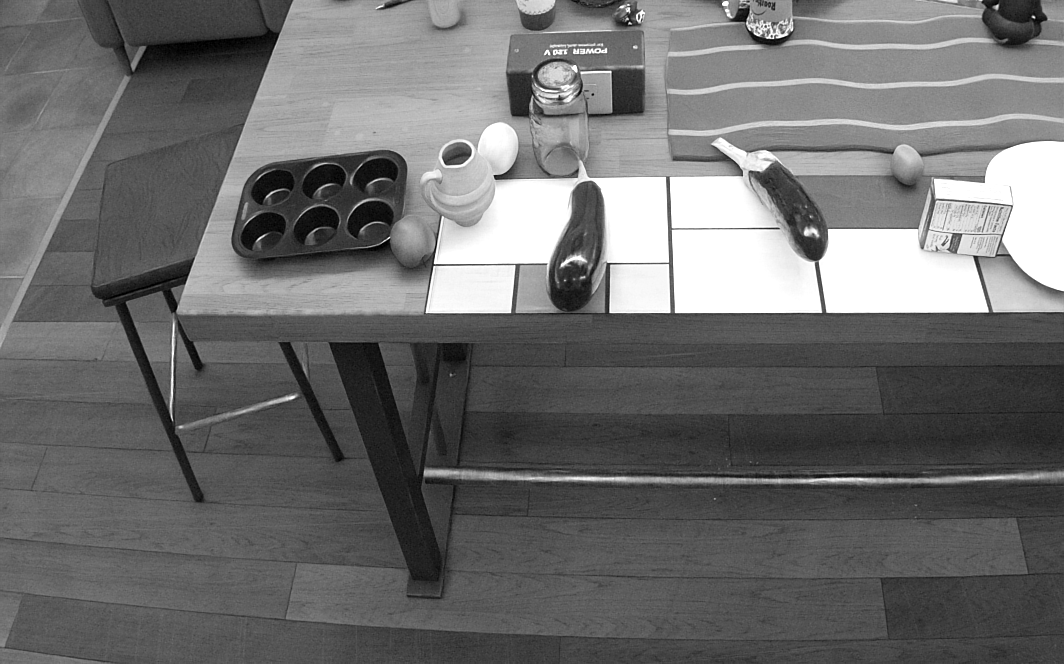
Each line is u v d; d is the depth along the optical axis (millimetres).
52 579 2093
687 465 2111
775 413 2164
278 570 2058
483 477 1852
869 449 2077
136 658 1958
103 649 1976
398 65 1555
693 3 1575
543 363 2325
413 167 1396
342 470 2200
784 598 1894
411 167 1397
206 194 1826
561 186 1336
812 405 2165
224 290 1288
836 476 1760
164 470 2250
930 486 1737
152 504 2193
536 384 2289
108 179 1897
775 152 1335
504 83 1494
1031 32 1398
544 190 1335
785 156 1328
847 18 1512
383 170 1382
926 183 1267
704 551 1979
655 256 1238
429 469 1871
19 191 2976
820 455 2084
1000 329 1145
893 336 1173
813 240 1095
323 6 1693
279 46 1631
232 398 2362
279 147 1461
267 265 1308
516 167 1372
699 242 1245
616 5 1593
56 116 3206
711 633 1869
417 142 1430
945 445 2058
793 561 1940
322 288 1270
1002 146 1293
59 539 2157
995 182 1223
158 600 2038
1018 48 1425
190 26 3056
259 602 2015
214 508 2171
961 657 1767
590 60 1378
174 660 1948
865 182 1280
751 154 1264
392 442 1630
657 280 1213
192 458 2263
